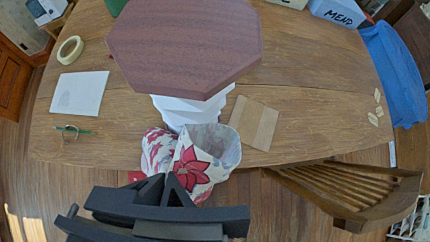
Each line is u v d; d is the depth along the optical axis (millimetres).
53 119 353
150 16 111
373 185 290
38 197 896
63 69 393
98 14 454
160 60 101
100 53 409
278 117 385
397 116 505
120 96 379
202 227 61
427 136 556
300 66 429
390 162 1133
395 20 806
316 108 398
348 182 367
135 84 97
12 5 435
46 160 323
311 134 379
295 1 469
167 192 106
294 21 481
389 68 446
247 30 111
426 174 496
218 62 102
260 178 1074
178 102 157
